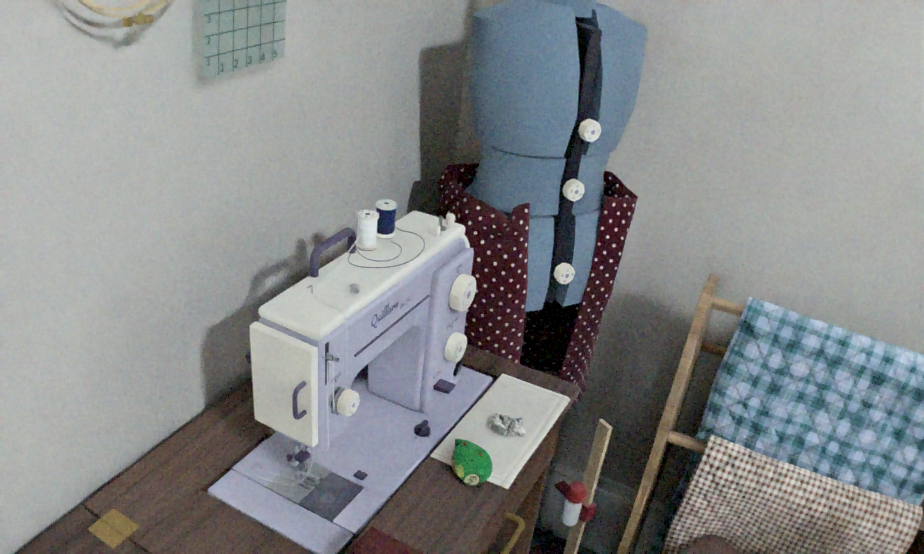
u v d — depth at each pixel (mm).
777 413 1312
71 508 902
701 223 1469
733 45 1306
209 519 896
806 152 1318
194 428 1040
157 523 875
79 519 856
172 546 847
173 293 986
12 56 649
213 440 1024
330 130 1207
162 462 970
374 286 907
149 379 988
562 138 1226
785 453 1331
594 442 1347
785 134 1324
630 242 1555
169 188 920
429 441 1081
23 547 833
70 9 694
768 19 1257
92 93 760
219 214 1025
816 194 1339
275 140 1087
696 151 1418
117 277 882
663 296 1567
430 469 1028
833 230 1348
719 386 1361
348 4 1136
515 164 1259
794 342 1247
